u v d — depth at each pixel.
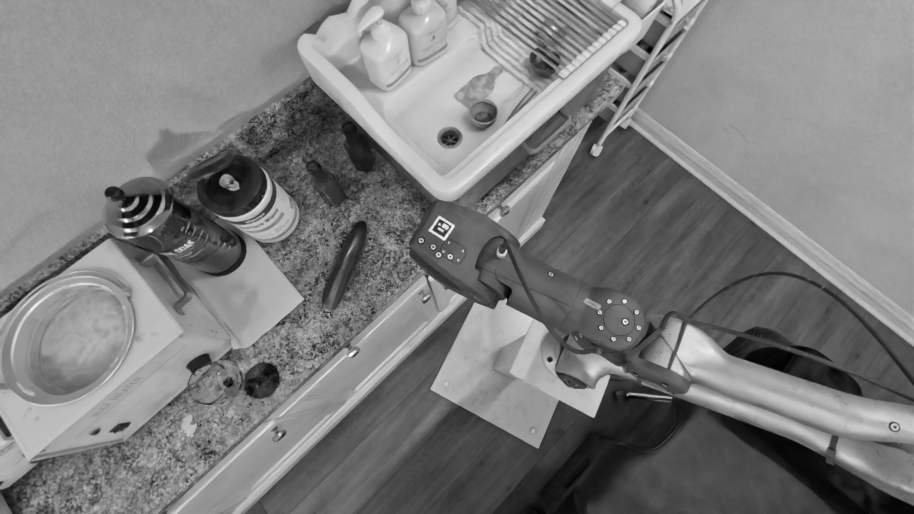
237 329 0.741
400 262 0.782
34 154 0.600
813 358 0.356
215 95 0.742
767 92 1.391
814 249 1.677
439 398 1.567
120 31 0.569
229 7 0.651
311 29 0.789
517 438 1.523
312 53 0.652
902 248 1.416
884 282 1.555
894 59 1.088
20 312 0.585
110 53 0.579
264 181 0.668
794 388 0.348
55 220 0.693
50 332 0.619
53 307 0.613
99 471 0.674
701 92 1.574
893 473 0.332
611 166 1.871
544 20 0.771
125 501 0.660
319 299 0.761
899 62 1.084
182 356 0.634
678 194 1.827
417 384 1.583
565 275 0.431
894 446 0.343
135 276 0.604
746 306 1.672
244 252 0.779
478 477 1.484
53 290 0.595
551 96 0.668
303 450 1.416
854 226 1.490
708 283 1.702
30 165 0.607
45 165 0.621
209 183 0.660
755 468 0.883
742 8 1.271
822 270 1.703
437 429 1.534
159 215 0.560
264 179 0.668
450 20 0.746
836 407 0.329
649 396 1.470
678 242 1.758
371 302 0.759
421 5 0.633
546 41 0.702
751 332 1.012
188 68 0.673
